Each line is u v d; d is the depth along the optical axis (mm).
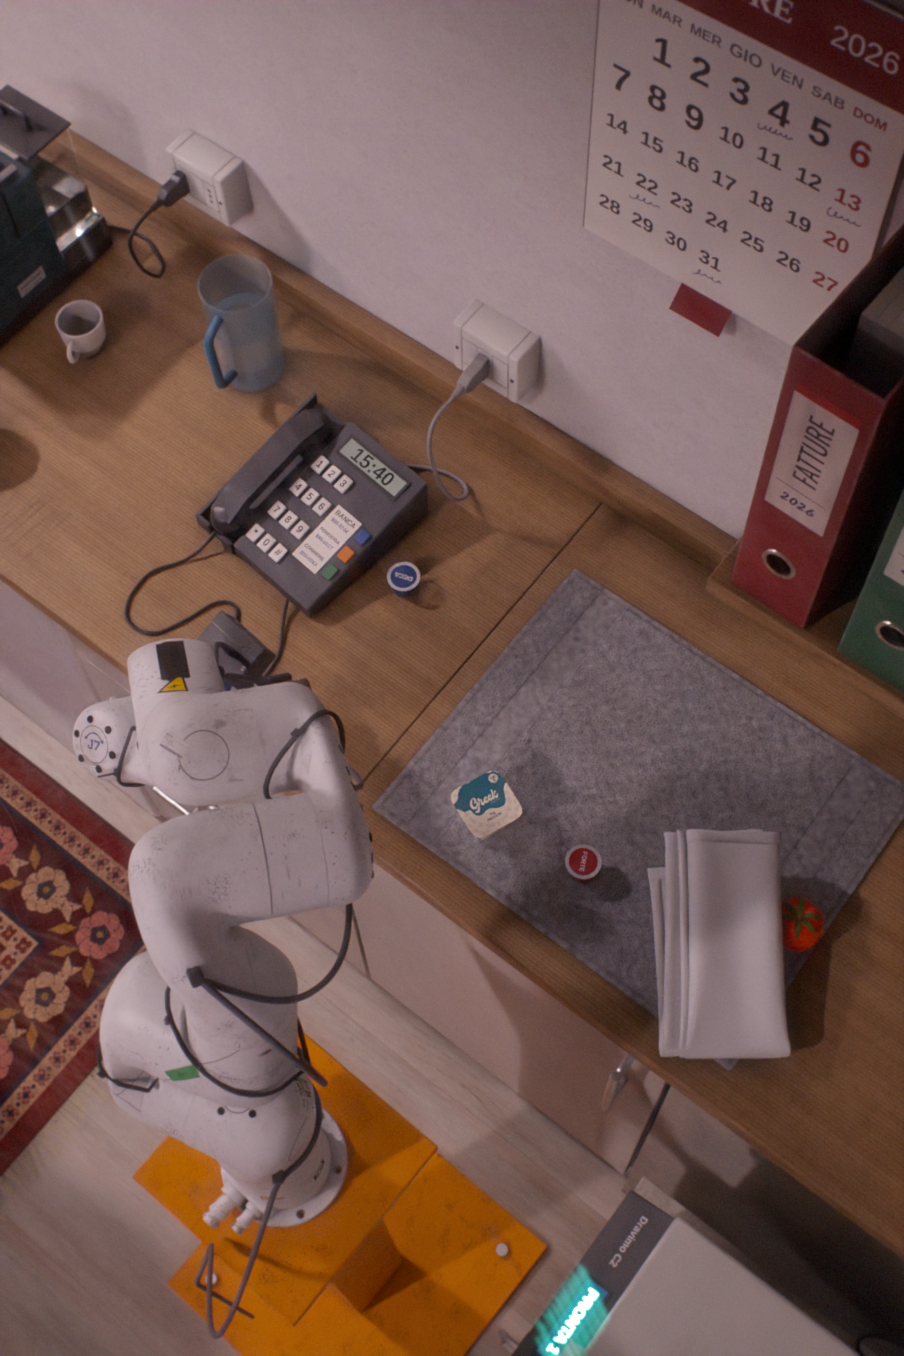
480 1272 2380
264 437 2001
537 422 1939
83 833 2725
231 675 1392
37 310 2093
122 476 1981
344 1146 1559
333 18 1617
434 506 1948
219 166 1943
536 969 1682
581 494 1950
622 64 1386
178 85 1916
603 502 1939
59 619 1900
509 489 1956
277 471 1898
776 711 1806
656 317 1641
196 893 1084
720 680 1825
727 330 1581
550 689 1825
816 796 1757
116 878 2687
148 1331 2366
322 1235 1530
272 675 1713
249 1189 1440
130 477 1980
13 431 2017
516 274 1750
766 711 1806
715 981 1618
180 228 2131
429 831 1751
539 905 1709
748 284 1497
